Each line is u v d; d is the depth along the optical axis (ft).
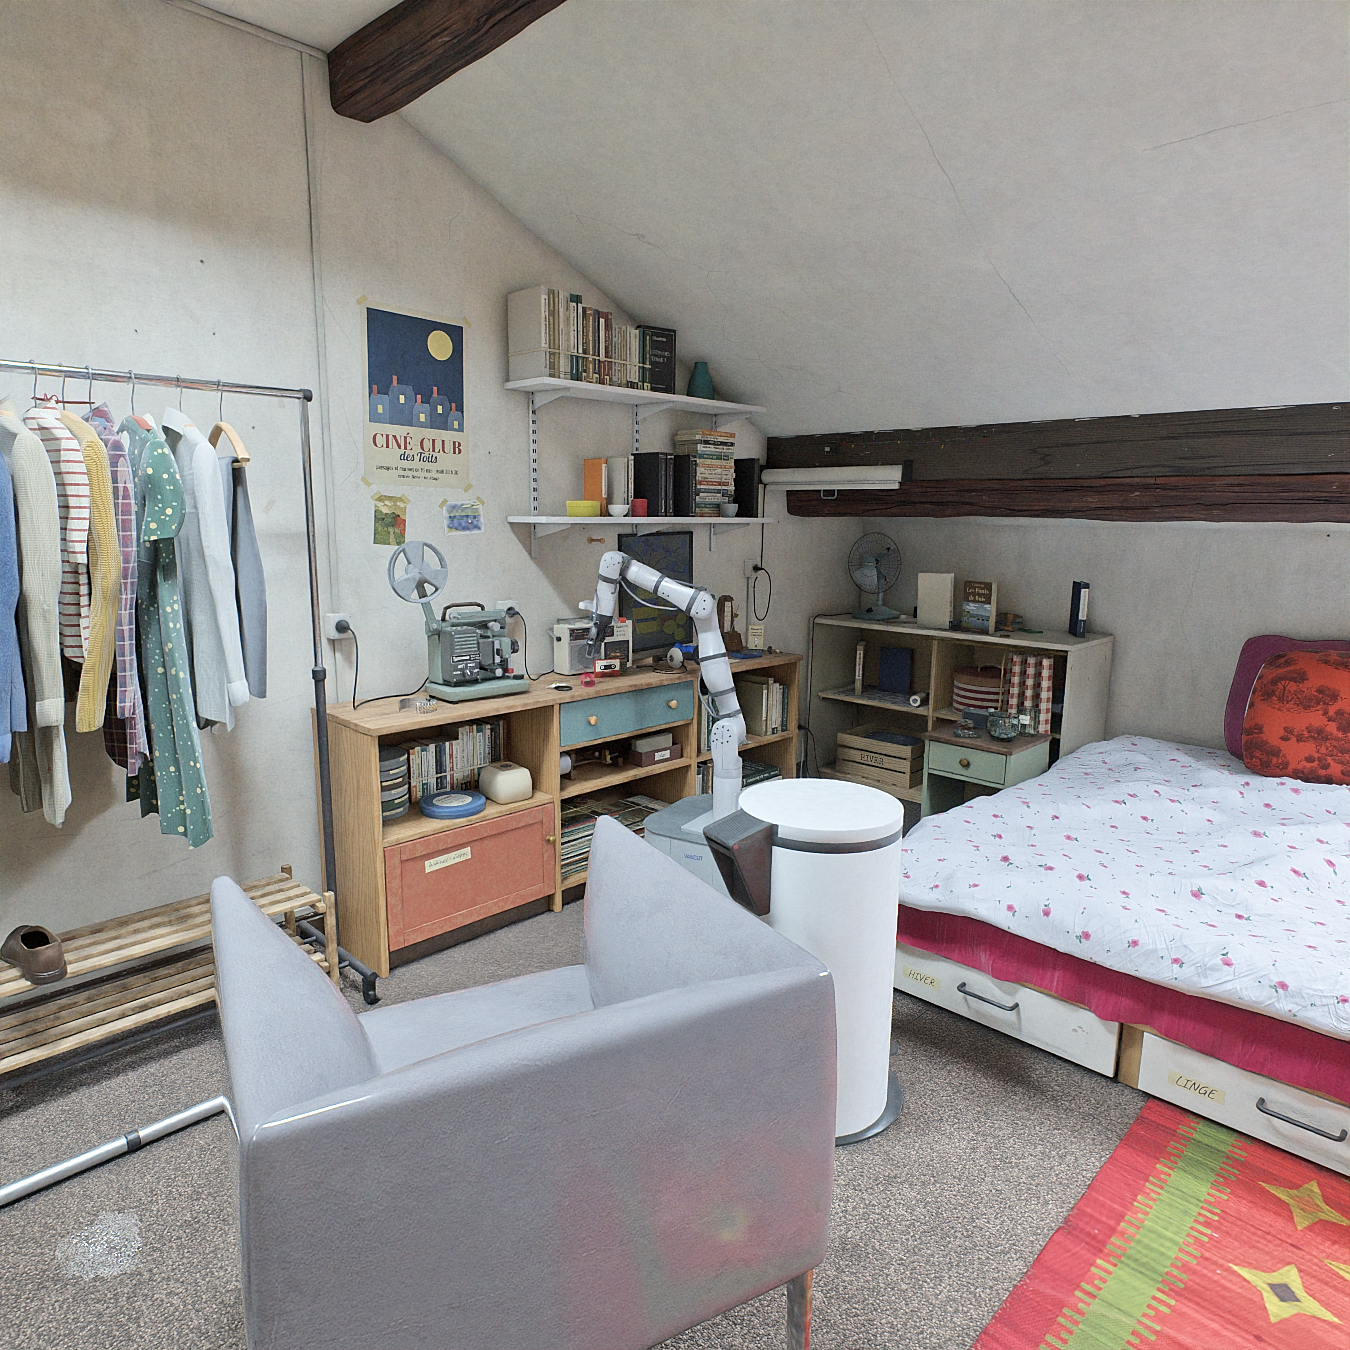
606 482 10.480
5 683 5.694
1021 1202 5.720
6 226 6.671
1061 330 8.686
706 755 11.218
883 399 11.002
